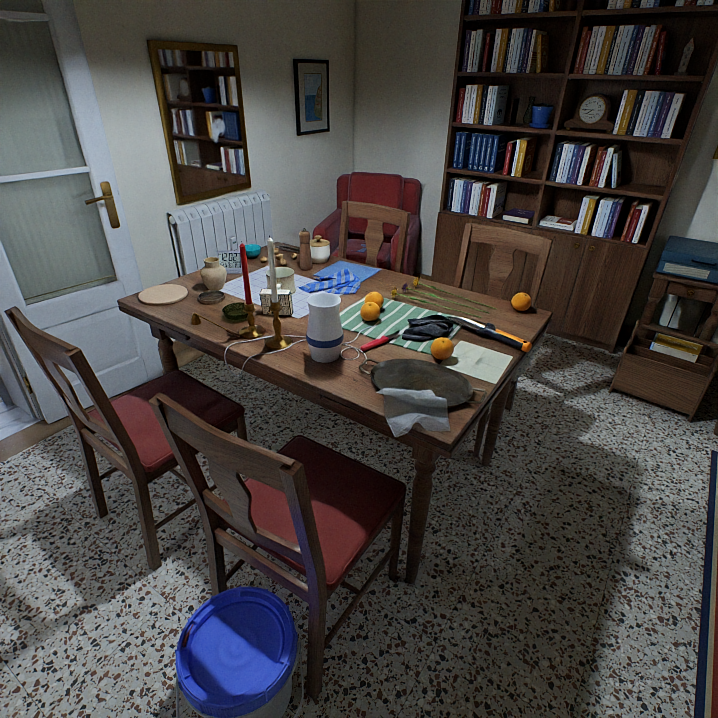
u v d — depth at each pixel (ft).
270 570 3.999
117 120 7.264
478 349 4.971
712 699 4.410
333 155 11.735
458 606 5.157
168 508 6.241
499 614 5.088
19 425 7.625
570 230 9.411
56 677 4.507
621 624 5.016
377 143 11.883
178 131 8.063
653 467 7.014
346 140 11.970
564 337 10.352
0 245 6.279
